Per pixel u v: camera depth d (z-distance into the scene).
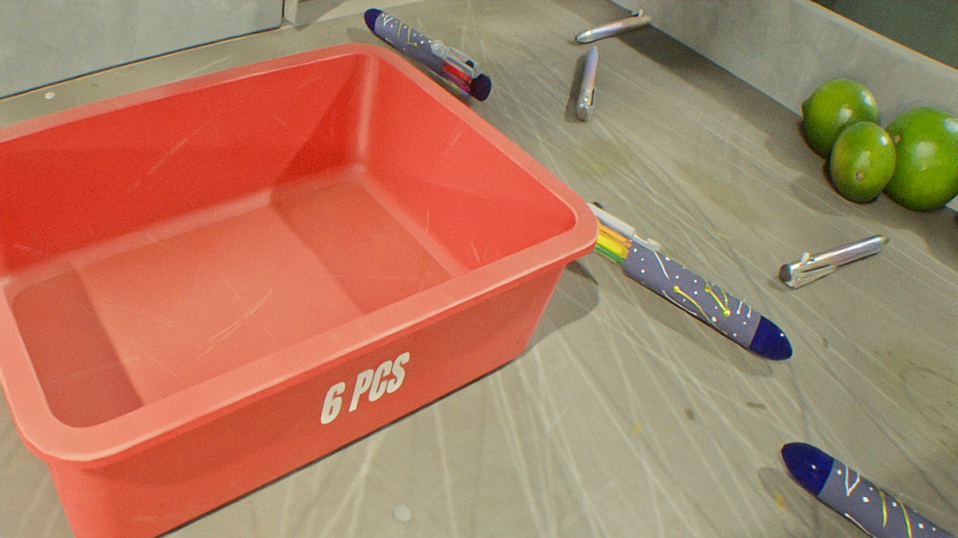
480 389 0.339
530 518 0.291
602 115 0.531
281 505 0.296
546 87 0.557
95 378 0.334
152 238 0.402
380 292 0.376
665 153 0.498
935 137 0.437
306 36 0.599
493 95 0.541
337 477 0.305
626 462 0.310
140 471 0.251
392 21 0.581
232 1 0.574
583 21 0.664
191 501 0.278
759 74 0.587
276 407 0.269
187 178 0.403
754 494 0.297
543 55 0.600
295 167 0.432
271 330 0.356
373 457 0.312
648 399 0.335
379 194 0.433
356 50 0.421
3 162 0.353
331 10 0.641
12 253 0.373
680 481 0.303
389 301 0.372
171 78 0.542
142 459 0.248
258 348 0.348
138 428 0.231
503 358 0.339
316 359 0.252
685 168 0.486
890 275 0.412
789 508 0.292
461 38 0.612
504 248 0.359
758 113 0.559
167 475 0.260
